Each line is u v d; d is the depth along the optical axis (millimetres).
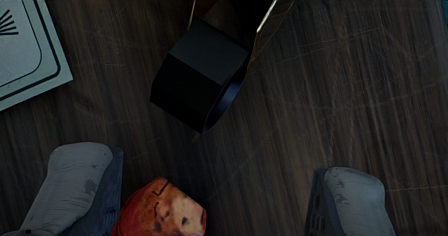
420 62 273
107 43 299
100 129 304
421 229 279
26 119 311
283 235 291
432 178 276
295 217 289
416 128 276
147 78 297
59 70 301
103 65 301
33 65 304
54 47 301
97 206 144
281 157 288
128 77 299
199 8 271
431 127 275
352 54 278
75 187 147
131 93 299
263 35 265
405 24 273
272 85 286
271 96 287
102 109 303
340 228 146
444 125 273
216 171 295
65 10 302
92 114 304
